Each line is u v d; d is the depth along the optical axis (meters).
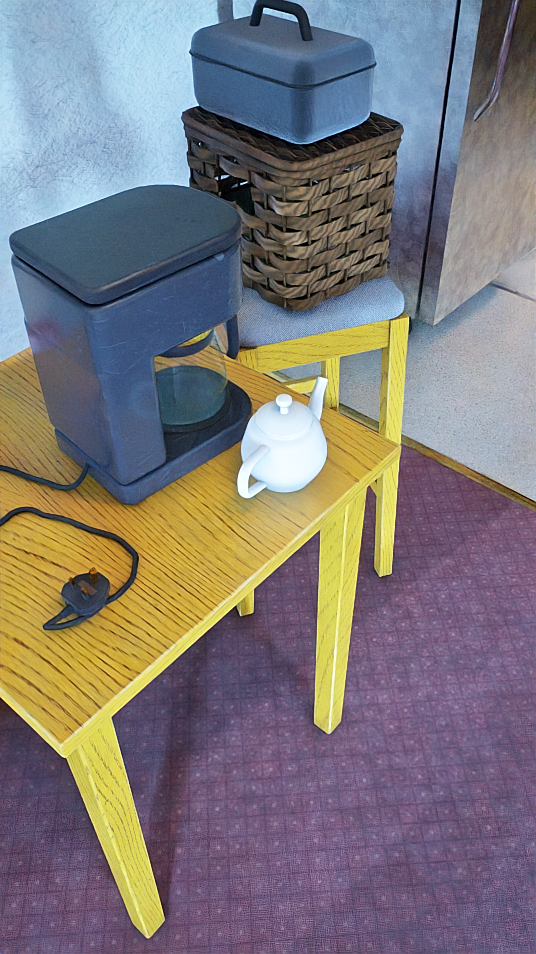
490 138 2.163
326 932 1.359
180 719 1.647
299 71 1.145
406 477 2.153
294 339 1.392
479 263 2.479
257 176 1.253
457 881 1.416
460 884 1.412
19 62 1.986
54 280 0.873
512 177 2.379
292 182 1.208
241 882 1.418
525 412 2.342
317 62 1.151
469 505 2.075
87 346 0.882
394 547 1.976
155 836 1.477
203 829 1.486
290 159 1.203
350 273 1.389
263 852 1.455
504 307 2.748
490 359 2.533
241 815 1.504
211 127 1.302
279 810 1.509
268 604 1.855
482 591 1.874
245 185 1.516
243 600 1.796
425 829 1.481
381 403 1.584
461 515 2.050
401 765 1.570
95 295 0.834
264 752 1.593
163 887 1.414
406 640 1.779
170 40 2.303
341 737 1.614
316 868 1.434
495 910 1.381
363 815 1.501
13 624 0.914
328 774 1.559
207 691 1.693
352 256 1.360
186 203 0.970
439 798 1.522
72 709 0.836
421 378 2.466
